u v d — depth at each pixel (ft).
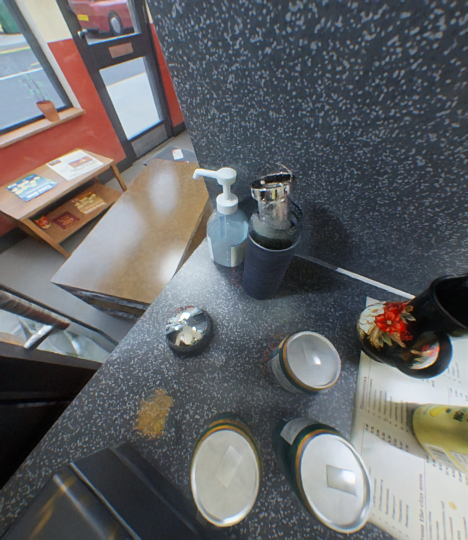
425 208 0.671
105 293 2.952
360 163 0.642
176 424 0.850
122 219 3.836
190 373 0.959
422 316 0.696
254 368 0.968
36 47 4.597
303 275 1.264
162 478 0.714
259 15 0.458
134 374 0.959
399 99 0.471
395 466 0.771
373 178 0.665
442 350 0.614
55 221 5.200
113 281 3.066
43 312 0.972
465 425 0.635
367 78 0.465
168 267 3.199
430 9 0.353
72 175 4.648
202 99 0.705
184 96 0.728
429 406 0.799
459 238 0.708
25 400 0.985
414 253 0.869
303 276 1.260
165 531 0.520
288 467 0.547
